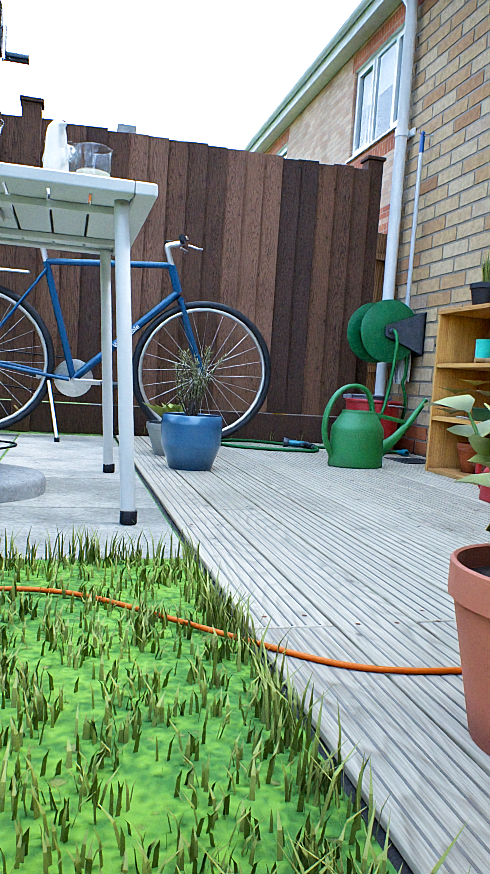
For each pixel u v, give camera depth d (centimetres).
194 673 74.1
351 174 369.9
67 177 135.4
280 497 194.1
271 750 61.0
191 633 85.9
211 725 65.4
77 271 338.5
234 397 366.4
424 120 357.2
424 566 128.2
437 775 58.7
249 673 77.5
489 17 303.9
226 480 220.0
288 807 53.5
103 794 52.0
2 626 82.3
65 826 47.9
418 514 182.0
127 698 69.6
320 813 52.1
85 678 73.5
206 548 131.3
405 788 56.5
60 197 150.6
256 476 233.6
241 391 366.6
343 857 48.3
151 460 258.0
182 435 232.0
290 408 374.9
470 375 281.9
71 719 64.8
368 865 47.6
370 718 68.0
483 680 61.3
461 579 62.2
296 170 362.0
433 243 343.0
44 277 335.5
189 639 86.2
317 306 372.9
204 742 61.9
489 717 61.5
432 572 124.6
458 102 326.4
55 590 98.7
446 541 151.1
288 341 370.0
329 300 374.8
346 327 378.8
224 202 354.9
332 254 372.7
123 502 146.4
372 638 89.8
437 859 48.1
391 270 373.8
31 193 148.7
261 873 46.2
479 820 52.9
